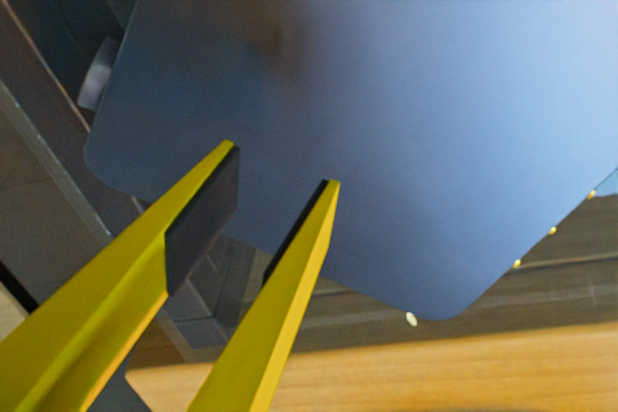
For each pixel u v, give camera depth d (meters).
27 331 0.139
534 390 0.340
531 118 0.201
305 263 0.158
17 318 1.881
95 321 0.145
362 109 0.207
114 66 0.208
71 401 0.148
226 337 0.359
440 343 0.330
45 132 0.285
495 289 0.340
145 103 0.215
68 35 0.278
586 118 0.199
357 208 0.232
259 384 0.137
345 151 0.217
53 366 0.136
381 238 0.239
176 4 0.192
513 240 0.232
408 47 0.192
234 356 0.141
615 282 0.322
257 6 0.190
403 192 0.225
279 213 0.238
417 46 0.191
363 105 0.206
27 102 0.276
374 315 0.352
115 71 0.209
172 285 0.173
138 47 0.203
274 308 0.149
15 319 1.885
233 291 0.372
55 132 0.285
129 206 0.306
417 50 0.192
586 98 0.195
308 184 0.228
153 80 0.209
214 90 0.209
